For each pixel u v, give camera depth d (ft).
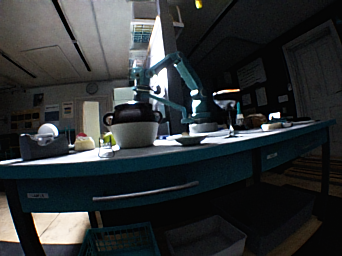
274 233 1.752
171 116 3.672
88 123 1.996
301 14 5.086
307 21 5.338
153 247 2.394
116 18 5.618
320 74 5.686
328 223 2.318
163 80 4.002
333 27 4.132
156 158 0.985
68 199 0.907
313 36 5.366
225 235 2.425
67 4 4.109
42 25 4.657
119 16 5.530
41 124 10.720
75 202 0.920
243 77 11.189
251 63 10.109
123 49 8.328
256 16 5.845
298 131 1.469
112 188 1.011
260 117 3.178
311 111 6.502
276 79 8.245
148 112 1.646
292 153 1.596
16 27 4.102
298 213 1.956
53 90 11.257
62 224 3.986
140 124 1.547
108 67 10.367
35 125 10.495
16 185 0.796
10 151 8.343
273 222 2.486
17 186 0.790
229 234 2.317
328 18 4.244
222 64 11.945
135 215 3.316
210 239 2.476
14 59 6.088
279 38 7.374
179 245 2.419
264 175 7.159
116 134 1.577
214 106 15.461
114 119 1.583
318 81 5.896
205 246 2.294
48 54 6.823
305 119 2.335
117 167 0.911
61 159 0.960
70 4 4.160
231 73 12.616
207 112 2.403
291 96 7.348
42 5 3.695
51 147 1.142
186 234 2.507
